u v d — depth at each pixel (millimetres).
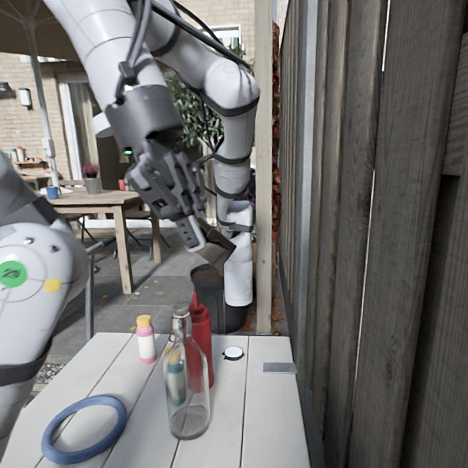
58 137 4514
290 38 1564
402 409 358
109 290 2431
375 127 448
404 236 333
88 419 545
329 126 693
